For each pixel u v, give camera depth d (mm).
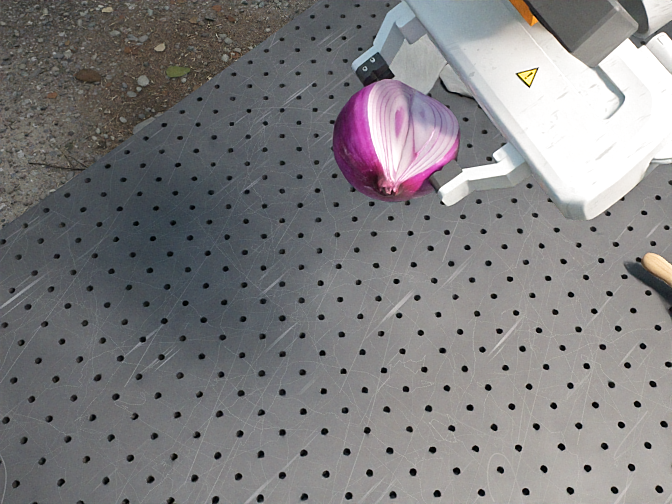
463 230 759
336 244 750
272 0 2066
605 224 763
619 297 721
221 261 740
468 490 630
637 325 707
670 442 651
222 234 756
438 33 428
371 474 648
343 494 628
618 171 374
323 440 651
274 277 731
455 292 723
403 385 676
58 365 685
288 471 637
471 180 411
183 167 798
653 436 654
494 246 750
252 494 628
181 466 639
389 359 688
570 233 758
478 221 765
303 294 722
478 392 673
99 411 663
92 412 663
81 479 634
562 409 665
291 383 677
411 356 690
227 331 702
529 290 725
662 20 402
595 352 693
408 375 681
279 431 657
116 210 770
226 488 630
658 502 626
